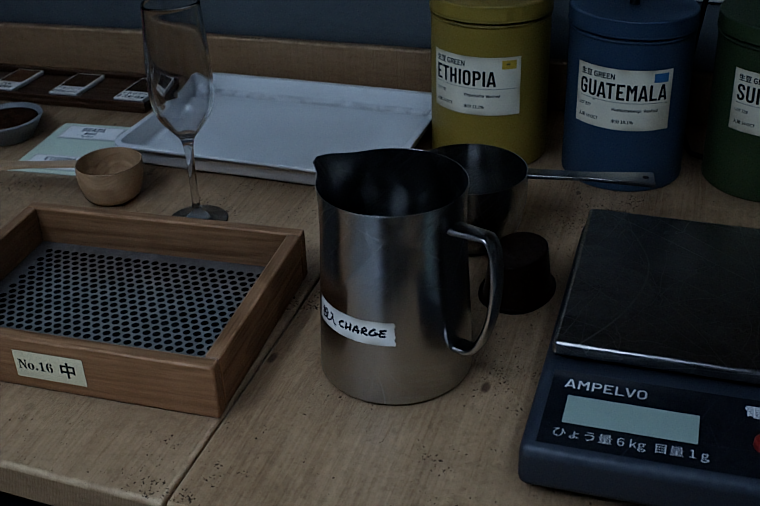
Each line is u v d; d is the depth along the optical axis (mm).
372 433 678
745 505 568
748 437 596
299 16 1220
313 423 689
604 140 955
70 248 894
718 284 718
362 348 685
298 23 1225
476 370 735
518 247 812
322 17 1211
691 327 672
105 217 875
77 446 674
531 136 1020
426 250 648
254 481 641
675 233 785
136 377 697
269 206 973
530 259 795
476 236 641
